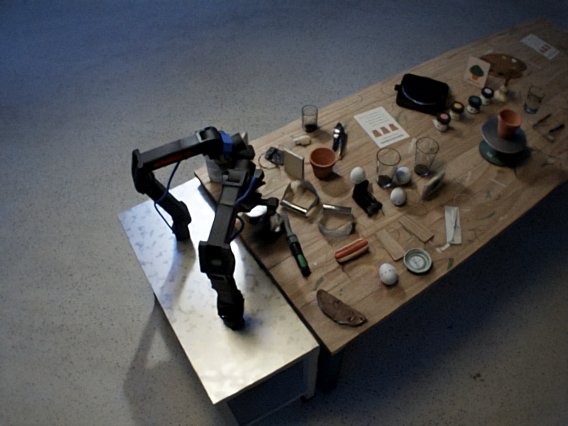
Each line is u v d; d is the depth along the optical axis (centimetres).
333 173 190.3
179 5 414.0
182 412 209.6
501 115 182.9
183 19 398.3
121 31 393.3
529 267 248.4
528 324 228.8
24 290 247.0
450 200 181.4
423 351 224.2
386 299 158.2
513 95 218.0
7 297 244.2
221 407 152.5
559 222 265.1
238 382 149.8
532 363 216.2
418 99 207.3
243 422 187.4
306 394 200.6
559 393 205.1
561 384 207.8
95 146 310.0
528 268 248.1
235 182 138.3
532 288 240.8
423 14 396.8
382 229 173.4
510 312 233.5
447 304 238.2
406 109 211.5
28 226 272.9
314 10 399.8
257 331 160.2
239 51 365.4
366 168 191.5
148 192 156.5
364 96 216.8
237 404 190.8
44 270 254.7
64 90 348.5
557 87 223.1
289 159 183.4
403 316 235.4
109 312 239.7
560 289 239.3
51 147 311.8
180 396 214.1
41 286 248.6
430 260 163.6
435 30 381.5
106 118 325.9
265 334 159.5
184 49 370.3
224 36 378.9
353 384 216.2
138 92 340.9
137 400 212.6
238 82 342.6
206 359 154.5
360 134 202.6
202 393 215.1
